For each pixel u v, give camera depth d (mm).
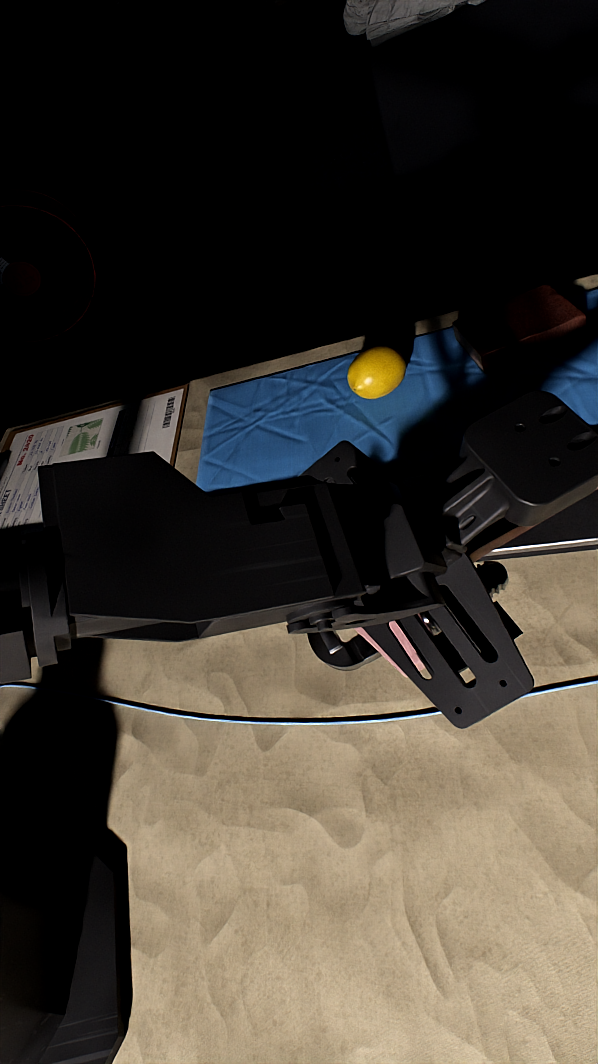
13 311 2859
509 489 255
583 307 620
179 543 212
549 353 599
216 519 218
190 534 214
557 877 344
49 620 193
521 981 323
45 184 5071
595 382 552
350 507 273
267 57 5022
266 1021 356
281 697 484
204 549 212
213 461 704
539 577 461
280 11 5994
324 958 364
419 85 2225
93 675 578
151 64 5399
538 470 256
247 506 226
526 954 329
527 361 604
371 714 446
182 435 767
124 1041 378
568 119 2235
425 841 381
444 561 266
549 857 351
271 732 469
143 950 407
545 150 2314
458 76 2187
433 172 2439
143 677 552
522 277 1892
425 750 416
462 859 368
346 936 366
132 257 3372
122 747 514
